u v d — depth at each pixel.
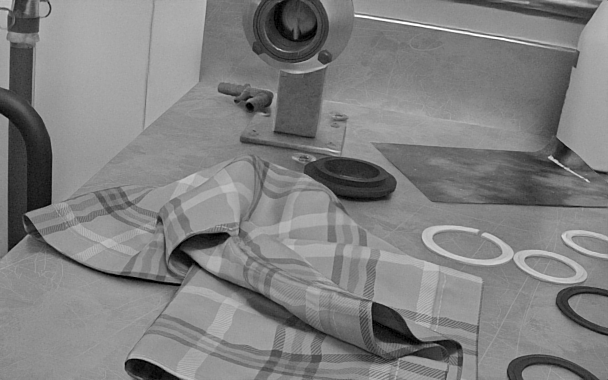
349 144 0.712
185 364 0.324
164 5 0.884
